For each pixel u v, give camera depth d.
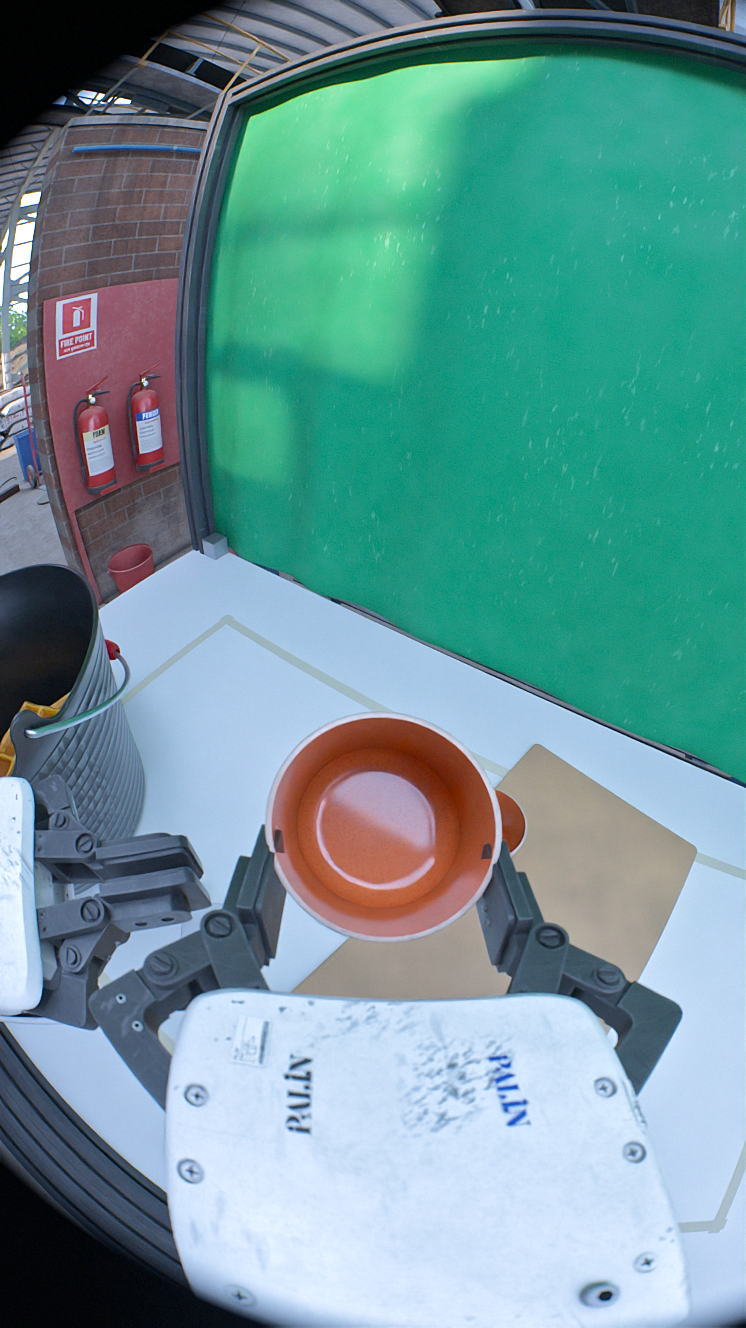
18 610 0.288
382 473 0.538
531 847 0.457
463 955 0.353
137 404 1.243
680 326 0.315
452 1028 0.071
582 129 0.194
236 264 0.385
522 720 0.597
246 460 0.589
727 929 0.412
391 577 0.634
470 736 0.558
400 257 0.348
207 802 0.398
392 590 0.647
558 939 0.112
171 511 1.880
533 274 0.320
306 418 0.514
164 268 1.005
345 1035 0.063
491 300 0.349
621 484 0.437
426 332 0.402
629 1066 0.075
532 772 0.533
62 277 0.590
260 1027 0.058
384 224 0.320
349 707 0.546
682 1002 0.341
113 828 0.286
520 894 0.124
